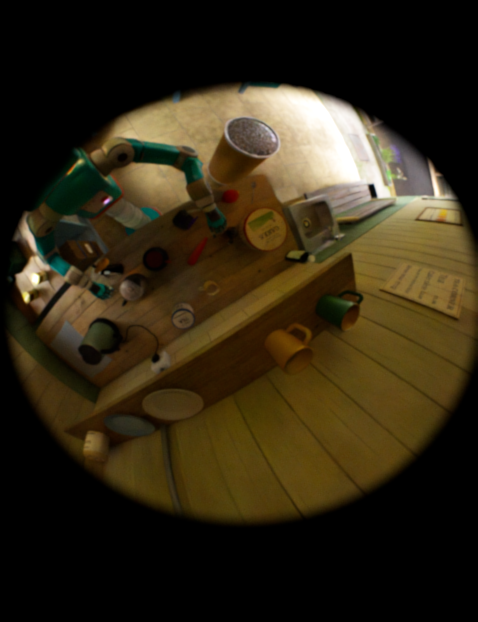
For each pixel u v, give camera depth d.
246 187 0.646
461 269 0.267
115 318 0.649
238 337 0.340
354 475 0.128
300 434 0.252
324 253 0.898
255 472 0.208
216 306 0.839
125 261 0.582
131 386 0.623
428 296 0.310
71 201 0.197
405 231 0.662
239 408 0.376
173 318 0.663
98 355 0.475
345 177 1.719
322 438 0.224
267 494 0.154
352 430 0.208
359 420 0.217
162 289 0.699
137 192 1.033
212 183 1.254
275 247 0.742
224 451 0.273
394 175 1.823
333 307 0.344
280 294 0.724
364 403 0.240
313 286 0.368
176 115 0.733
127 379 0.690
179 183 1.145
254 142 0.699
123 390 0.619
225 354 0.345
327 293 0.398
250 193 0.666
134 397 0.298
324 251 0.921
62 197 0.167
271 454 0.236
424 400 0.159
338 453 0.182
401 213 0.911
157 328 0.757
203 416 0.386
